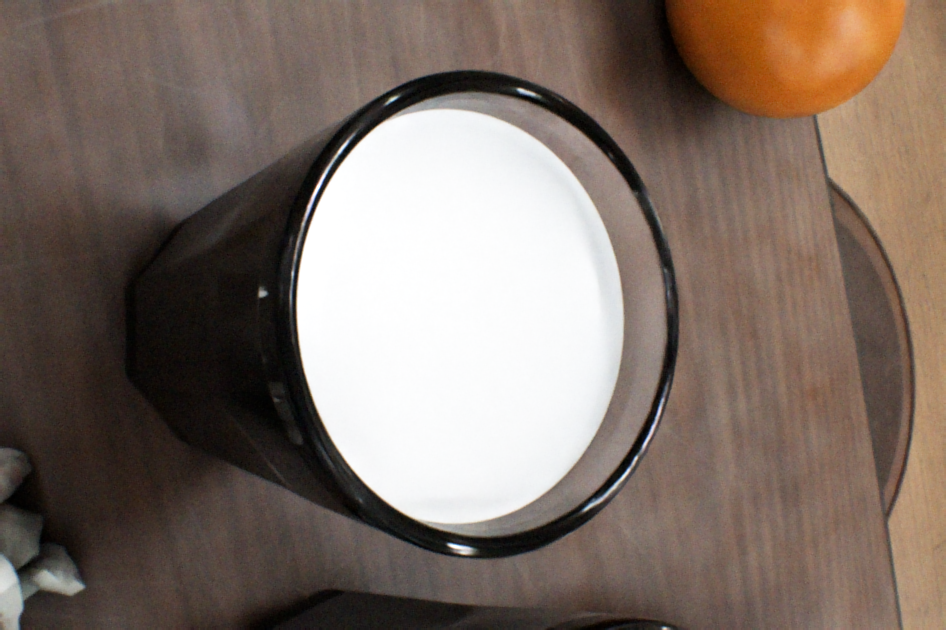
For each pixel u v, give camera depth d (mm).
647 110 378
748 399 397
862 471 431
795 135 419
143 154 283
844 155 1564
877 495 436
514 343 216
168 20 288
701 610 381
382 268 202
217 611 288
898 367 886
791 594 406
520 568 340
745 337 398
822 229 424
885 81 1628
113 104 279
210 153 293
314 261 194
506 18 348
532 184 221
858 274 861
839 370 426
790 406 410
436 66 333
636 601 365
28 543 244
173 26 289
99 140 277
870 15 335
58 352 269
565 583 349
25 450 263
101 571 272
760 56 339
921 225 1657
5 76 265
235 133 297
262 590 295
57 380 269
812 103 353
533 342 219
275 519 298
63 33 273
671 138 383
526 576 341
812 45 334
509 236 217
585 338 226
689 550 379
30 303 266
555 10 359
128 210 281
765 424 402
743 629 391
